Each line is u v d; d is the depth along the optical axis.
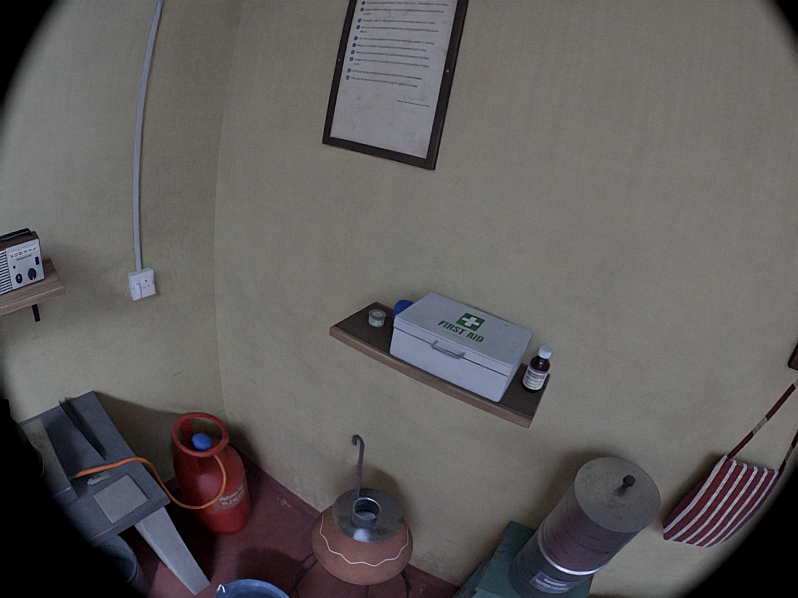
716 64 0.557
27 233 0.631
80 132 0.772
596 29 0.670
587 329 0.818
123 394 1.120
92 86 0.753
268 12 1.063
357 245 1.067
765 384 0.603
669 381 0.737
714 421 0.684
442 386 0.787
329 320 1.177
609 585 0.889
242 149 1.222
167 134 1.066
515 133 0.810
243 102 1.182
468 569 1.172
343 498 0.955
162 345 1.274
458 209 0.910
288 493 1.611
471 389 0.769
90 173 0.848
